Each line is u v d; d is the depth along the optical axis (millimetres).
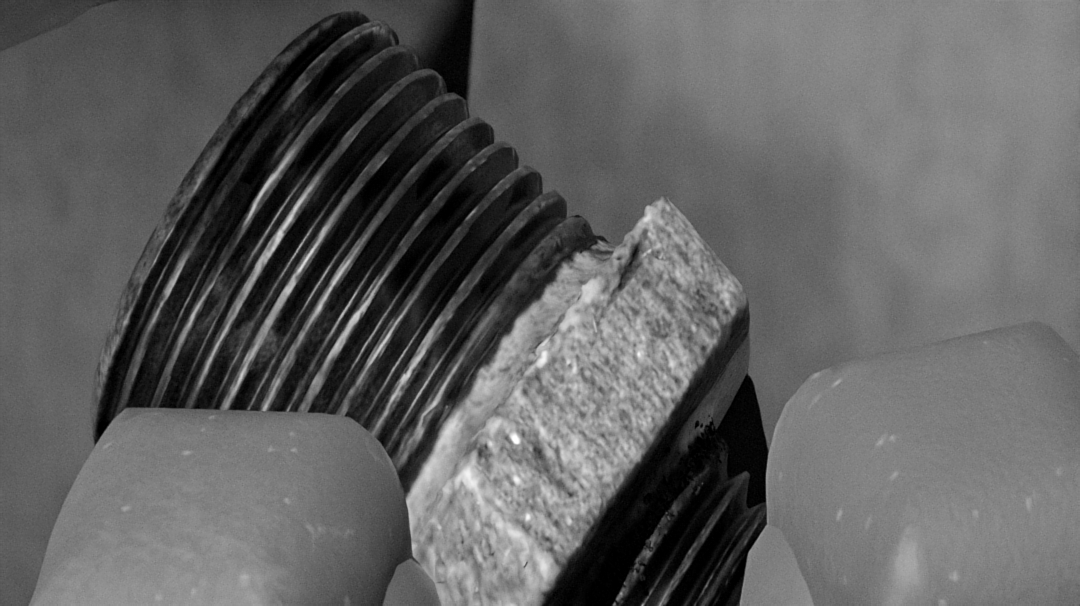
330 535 108
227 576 105
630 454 128
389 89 138
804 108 148
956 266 146
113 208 170
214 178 134
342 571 108
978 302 146
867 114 147
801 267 150
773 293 151
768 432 153
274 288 133
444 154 137
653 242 133
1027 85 143
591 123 154
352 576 108
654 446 129
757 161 150
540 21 154
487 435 125
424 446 130
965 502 104
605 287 131
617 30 152
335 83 137
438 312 132
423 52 158
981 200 145
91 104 169
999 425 107
